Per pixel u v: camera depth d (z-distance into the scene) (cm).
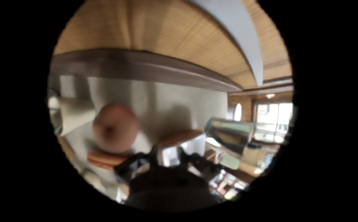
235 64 8.1
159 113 15.4
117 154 10.0
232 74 12.2
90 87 9.8
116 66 6.9
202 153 13.2
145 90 14.8
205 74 10.4
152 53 8.2
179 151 9.7
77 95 7.9
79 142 5.8
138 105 13.9
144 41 6.3
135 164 5.7
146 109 14.5
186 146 14.5
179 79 12.4
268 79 8.5
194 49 7.0
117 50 6.0
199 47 6.5
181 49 7.2
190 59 9.2
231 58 7.0
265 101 57.1
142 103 14.3
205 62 9.5
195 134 14.2
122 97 12.8
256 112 74.6
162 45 6.7
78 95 8.1
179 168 5.1
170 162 11.8
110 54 5.6
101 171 6.1
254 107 75.9
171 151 12.9
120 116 7.4
